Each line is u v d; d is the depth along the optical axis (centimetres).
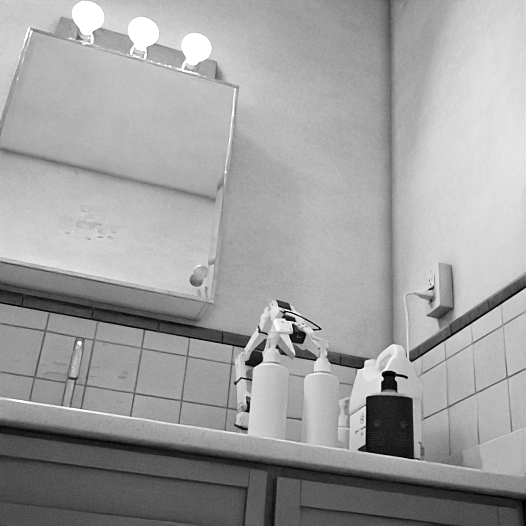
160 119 182.4
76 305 167.7
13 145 165.9
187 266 167.3
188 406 166.5
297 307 188.1
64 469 103.3
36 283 163.6
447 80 194.0
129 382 164.4
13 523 97.6
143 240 166.4
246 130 207.4
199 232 172.1
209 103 189.6
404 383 145.2
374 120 225.5
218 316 179.7
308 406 128.7
